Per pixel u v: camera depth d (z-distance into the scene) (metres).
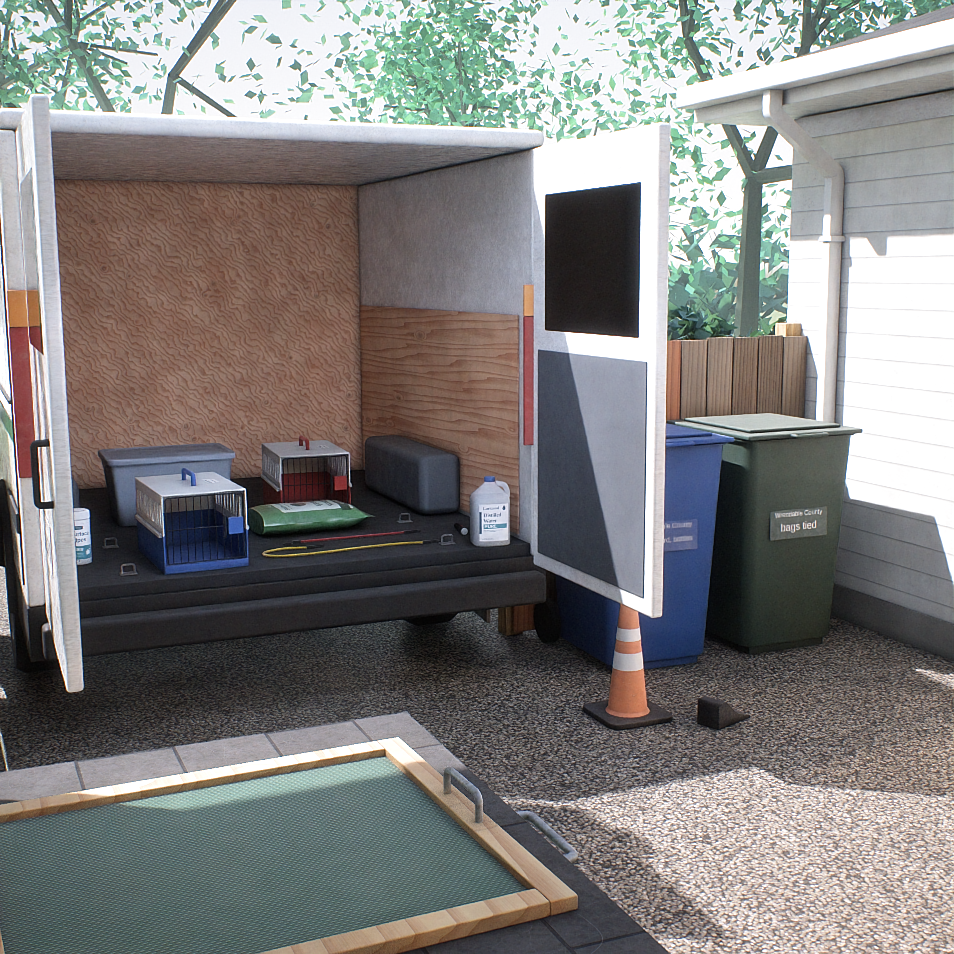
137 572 4.609
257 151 4.855
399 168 5.680
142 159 5.154
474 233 5.351
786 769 4.289
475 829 1.569
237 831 1.593
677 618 5.363
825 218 5.943
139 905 1.408
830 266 5.951
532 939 1.344
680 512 5.265
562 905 1.396
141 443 6.506
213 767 1.820
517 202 4.941
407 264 6.129
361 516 5.301
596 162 4.274
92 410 6.387
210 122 4.315
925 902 3.380
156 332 6.454
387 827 1.602
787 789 4.124
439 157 5.158
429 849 1.540
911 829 3.822
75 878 1.472
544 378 4.733
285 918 1.377
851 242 5.902
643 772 4.272
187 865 1.503
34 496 3.424
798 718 4.778
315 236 6.701
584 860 3.635
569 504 4.623
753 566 5.469
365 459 6.301
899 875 3.532
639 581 4.207
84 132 4.185
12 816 1.628
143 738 4.619
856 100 5.610
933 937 3.202
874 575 5.916
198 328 6.533
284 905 1.406
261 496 6.175
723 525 5.581
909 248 5.555
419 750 1.879
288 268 6.670
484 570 4.969
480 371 5.374
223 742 1.917
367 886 1.448
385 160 5.276
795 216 6.269
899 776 4.223
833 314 5.998
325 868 1.492
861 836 3.777
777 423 5.609
